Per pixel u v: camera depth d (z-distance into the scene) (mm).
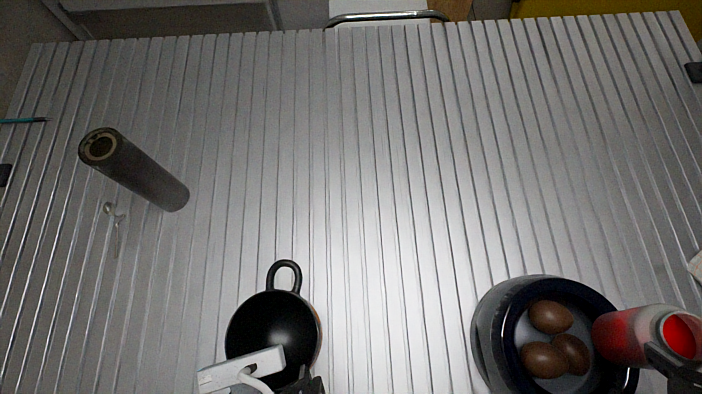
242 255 787
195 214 820
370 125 904
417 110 904
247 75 952
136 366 698
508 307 612
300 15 1968
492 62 967
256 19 1893
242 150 869
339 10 1393
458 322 719
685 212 794
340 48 981
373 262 765
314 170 847
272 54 977
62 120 909
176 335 717
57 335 721
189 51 1001
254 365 364
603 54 965
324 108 924
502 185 825
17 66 1670
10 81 1632
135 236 794
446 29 1000
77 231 808
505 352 587
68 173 854
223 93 937
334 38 995
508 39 983
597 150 854
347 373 687
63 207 822
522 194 829
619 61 959
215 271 763
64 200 828
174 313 733
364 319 723
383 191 824
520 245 775
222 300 752
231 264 768
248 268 764
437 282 759
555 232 782
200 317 735
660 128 874
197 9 1817
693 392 315
